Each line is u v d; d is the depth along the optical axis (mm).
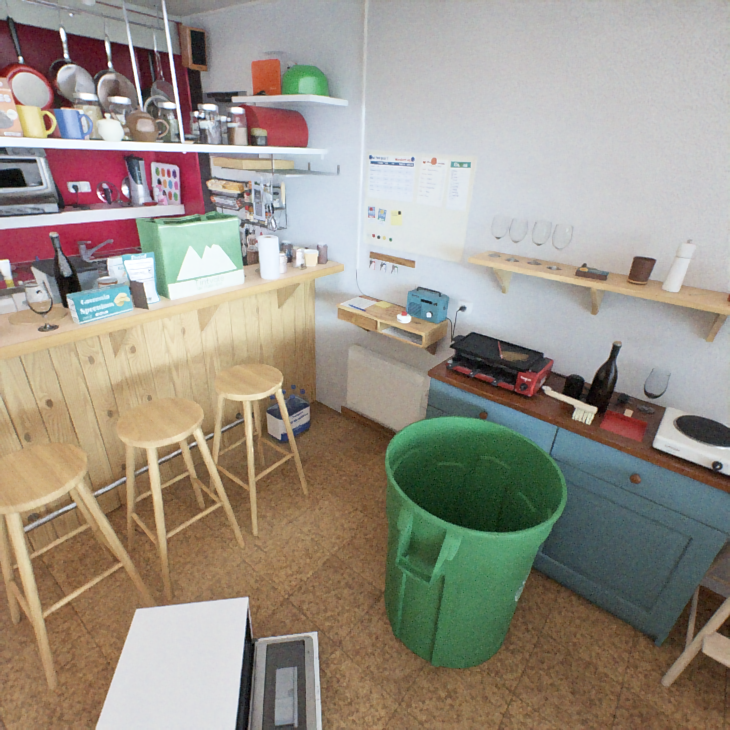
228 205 3070
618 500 1650
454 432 1824
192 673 1308
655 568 1649
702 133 1465
